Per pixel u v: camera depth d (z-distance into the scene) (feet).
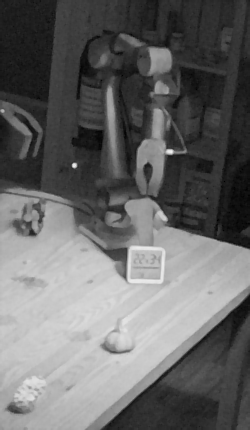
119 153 9.902
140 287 9.226
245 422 12.357
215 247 10.182
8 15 22.848
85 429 7.191
